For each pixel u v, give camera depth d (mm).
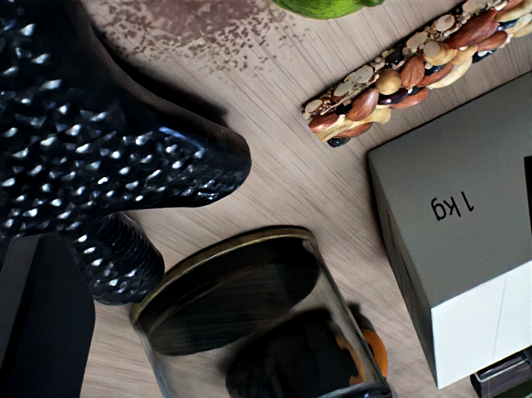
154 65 351
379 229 599
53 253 166
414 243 464
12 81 280
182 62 357
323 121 417
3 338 150
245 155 388
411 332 859
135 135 334
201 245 505
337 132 429
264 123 422
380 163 487
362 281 674
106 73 303
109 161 340
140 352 604
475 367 614
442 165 479
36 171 324
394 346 876
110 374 615
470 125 486
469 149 480
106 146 332
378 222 588
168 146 350
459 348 545
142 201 375
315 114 419
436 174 478
